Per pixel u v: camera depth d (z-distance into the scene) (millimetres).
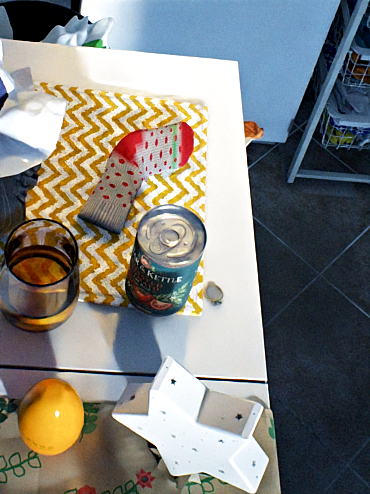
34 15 1970
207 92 1169
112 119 1113
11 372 897
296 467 1950
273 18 2088
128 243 1005
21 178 979
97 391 897
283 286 2230
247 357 943
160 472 855
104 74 1164
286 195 2407
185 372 786
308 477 1940
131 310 958
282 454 1964
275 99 2286
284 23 2099
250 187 2407
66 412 807
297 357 2114
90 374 907
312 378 2086
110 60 1181
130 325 947
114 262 987
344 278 2269
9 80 1034
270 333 2144
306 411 2033
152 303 930
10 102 1031
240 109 1159
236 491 853
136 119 1119
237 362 937
